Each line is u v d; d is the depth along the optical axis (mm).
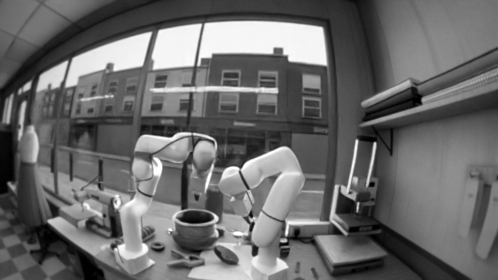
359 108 1081
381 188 948
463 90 243
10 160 1645
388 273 510
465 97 231
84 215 897
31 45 1153
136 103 1292
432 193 495
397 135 824
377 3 801
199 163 615
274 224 517
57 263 960
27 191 849
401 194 734
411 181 666
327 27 1153
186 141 635
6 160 1518
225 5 1209
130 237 570
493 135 170
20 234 895
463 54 264
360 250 669
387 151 924
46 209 1062
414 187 634
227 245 910
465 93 229
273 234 521
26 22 690
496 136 155
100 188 1078
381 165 981
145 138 595
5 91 2068
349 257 627
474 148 271
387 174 901
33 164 979
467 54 241
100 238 868
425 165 571
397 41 716
